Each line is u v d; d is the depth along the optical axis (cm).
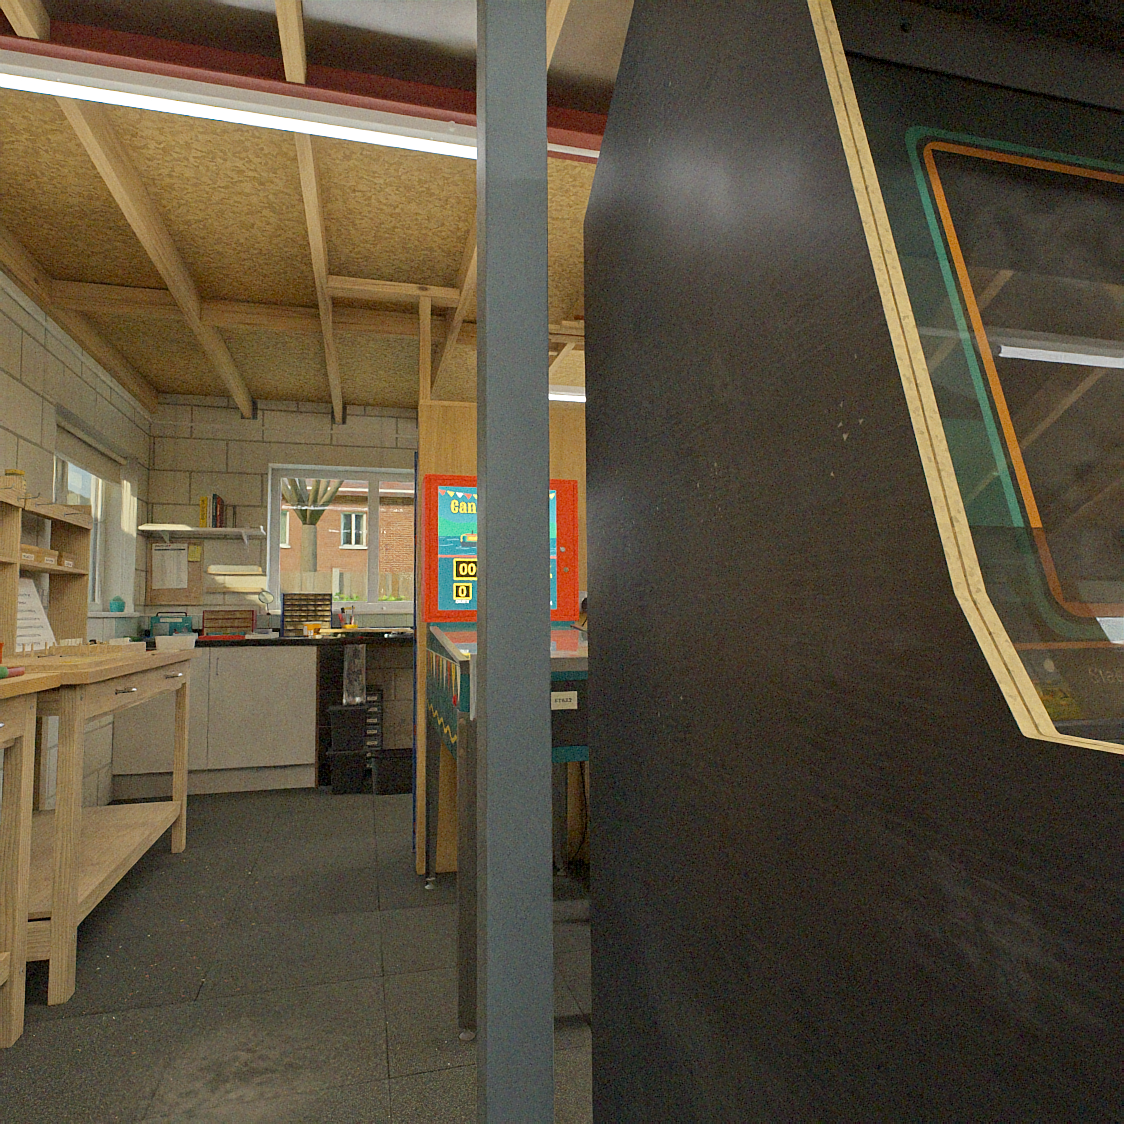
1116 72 55.8
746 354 53.6
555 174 255.8
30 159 245.2
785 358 48.7
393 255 312.3
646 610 72.1
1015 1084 31.1
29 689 181.4
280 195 267.2
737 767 54.3
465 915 186.0
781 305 49.2
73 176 254.8
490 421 90.6
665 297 68.3
